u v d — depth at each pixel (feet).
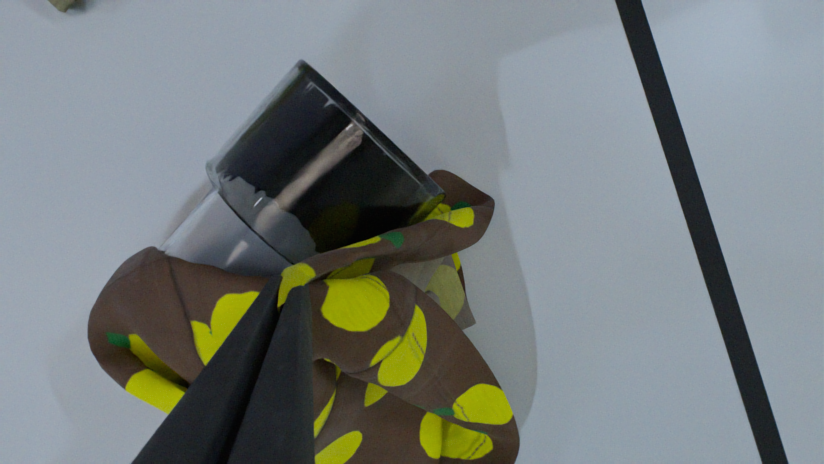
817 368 0.945
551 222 0.931
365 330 0.583
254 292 0.658
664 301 0.936
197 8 0.915
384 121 0.924
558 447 0.916
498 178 0.930
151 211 0.897
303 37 0.923
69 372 0.879
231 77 0.914
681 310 0.937
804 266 0.952
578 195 0.936
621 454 0.921
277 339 0.418
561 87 0.943
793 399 0.941
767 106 0.961
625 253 0.936
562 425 0.918
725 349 0.938
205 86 0.911
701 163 0.950
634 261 0.936
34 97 0.895
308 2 0.926
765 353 0.941
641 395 0.927
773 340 0.943
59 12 0.903
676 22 0.959
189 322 0.671
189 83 0.909
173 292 0.666
